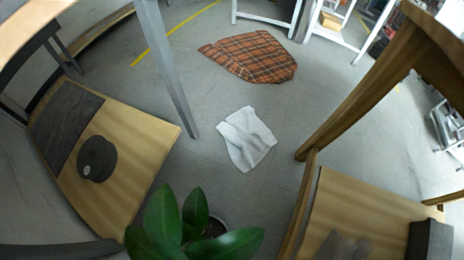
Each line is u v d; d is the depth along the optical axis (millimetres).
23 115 753
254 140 823
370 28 2069
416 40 139
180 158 794
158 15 280
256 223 654
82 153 484
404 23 153
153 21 278
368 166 773
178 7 1841
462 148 603
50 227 249
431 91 1326
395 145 842
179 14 1682
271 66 1126
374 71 272
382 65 240
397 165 766
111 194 482
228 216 669
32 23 63
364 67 1273
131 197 485
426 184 670
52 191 423
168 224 206
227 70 1104
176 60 1168
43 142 559
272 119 913
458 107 144
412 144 847
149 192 704
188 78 1063
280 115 928
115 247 376
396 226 408
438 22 65
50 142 562
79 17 1117
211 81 1048
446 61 118
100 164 469
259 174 764
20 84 724
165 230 202
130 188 500
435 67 148
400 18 2330
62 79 831
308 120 917
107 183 500
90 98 704
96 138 518
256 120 900
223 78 1063
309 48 1319
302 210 502
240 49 1228
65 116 647
